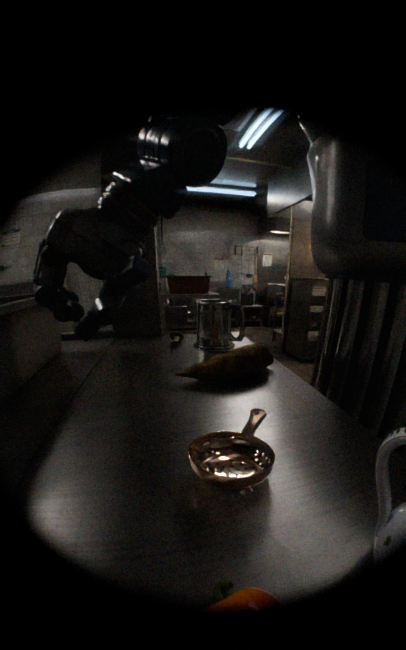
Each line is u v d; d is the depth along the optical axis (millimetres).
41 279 191
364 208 316
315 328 2680
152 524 159
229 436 242
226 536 153
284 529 157
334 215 345
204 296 1863
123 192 187
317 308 2591
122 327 663
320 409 315
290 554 139
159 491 189
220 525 161
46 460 211
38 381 382
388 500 121
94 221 190
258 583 121
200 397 344
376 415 443
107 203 189
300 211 3247
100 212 194
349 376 467
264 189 3422
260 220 4527
